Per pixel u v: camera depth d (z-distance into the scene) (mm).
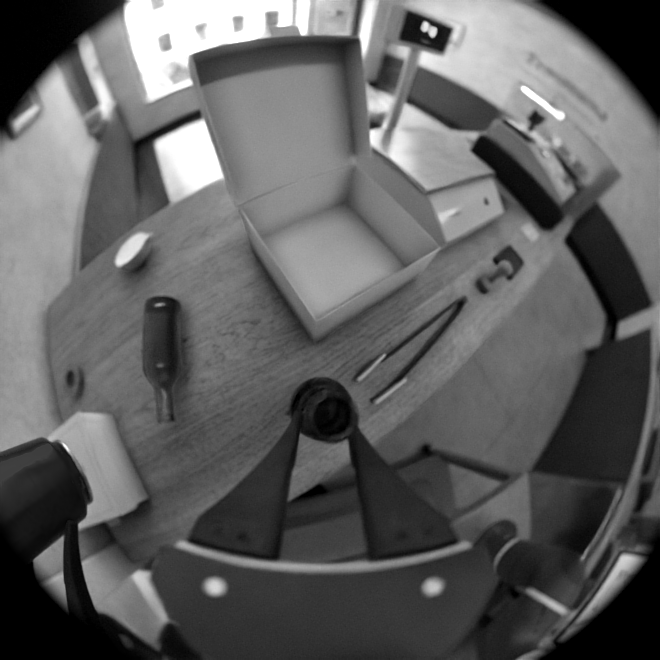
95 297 328
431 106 2586
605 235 1510
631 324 1429
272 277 362
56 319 298
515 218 528
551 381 1391
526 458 1185
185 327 336
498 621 122
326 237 408
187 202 416
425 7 943
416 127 439
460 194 393
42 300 289
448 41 197
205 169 1674
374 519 69
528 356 1429
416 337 372
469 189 403
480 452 1185
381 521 67
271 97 205
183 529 236
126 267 316
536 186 475
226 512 66
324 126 274
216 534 55
